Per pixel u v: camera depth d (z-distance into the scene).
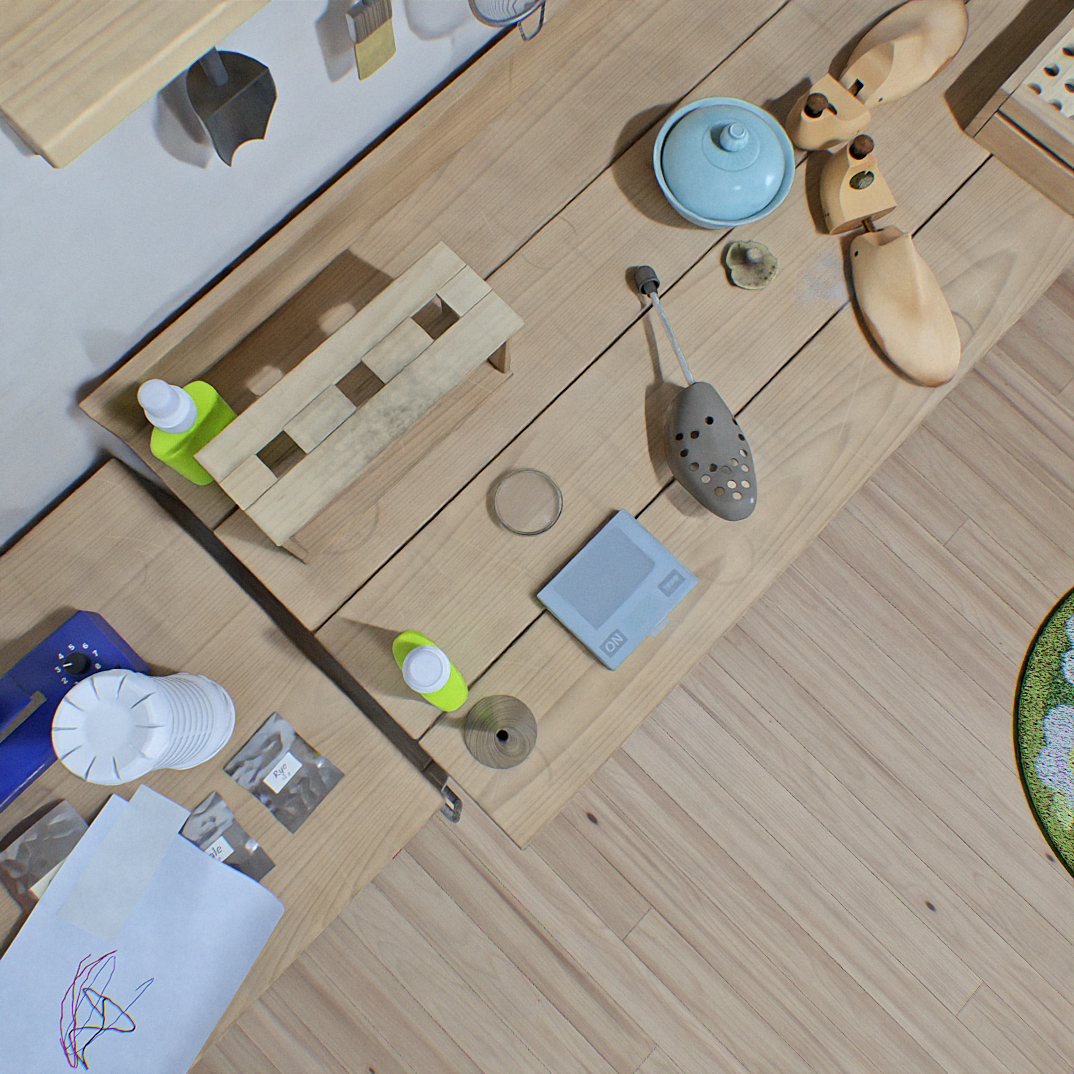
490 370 0.970
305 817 0.921
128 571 0.966
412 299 0.822
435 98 0.944
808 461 0.976
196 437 0.846
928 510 1.905
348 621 0.925
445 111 0.944
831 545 1.882
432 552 0.942
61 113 0.422
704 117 0.952
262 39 0.730
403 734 1.135
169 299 0.896
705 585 0.946
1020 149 1.024
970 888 1.761
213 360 0.960
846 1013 1.709
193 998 0.887
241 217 0.886
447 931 1.710
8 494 0.935
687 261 1.017
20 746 0.875
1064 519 1.912
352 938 1.702
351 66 0.842
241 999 0.890
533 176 1.030
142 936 0.891
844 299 1.014
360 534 0.943
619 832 1.757
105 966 0.886
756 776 1.787
